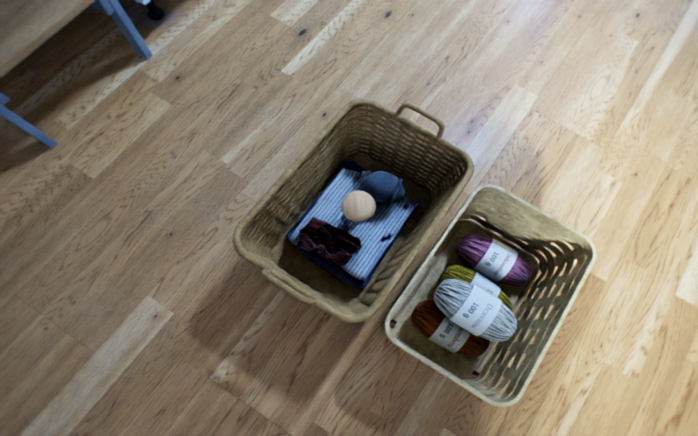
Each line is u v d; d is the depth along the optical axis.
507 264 0.806
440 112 1.009
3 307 0.806
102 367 0.782
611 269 0.902
